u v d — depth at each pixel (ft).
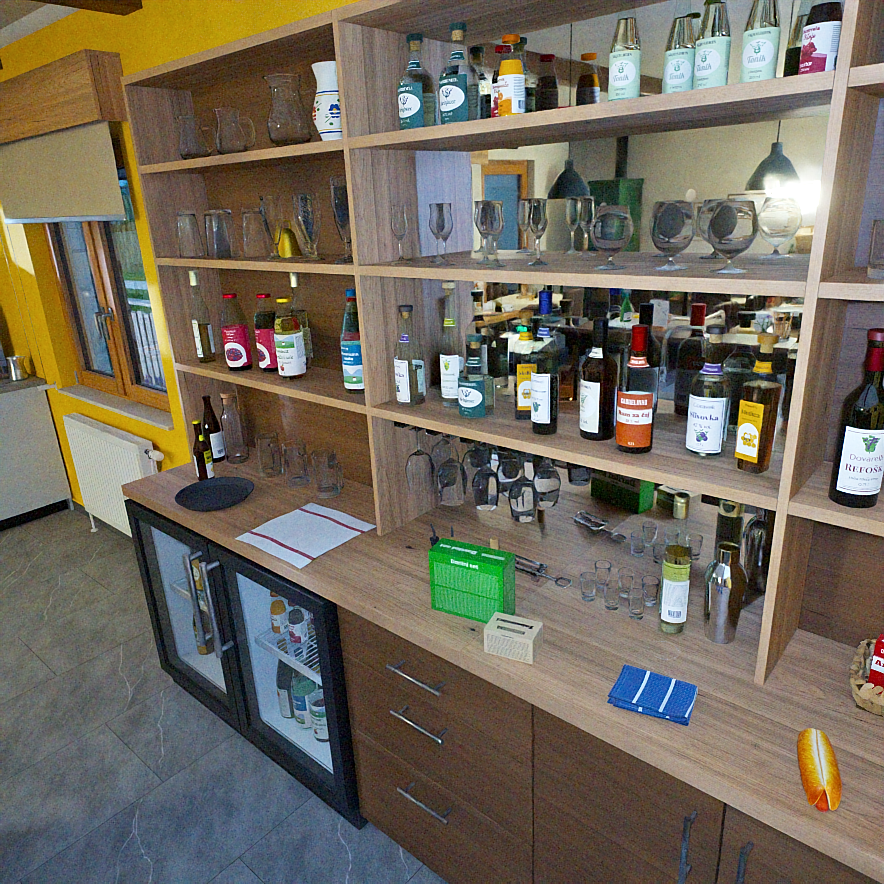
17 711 8.842
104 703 8.906
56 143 10.080
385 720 5.900
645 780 4.151
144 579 8.409
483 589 5.073
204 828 7.039
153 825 7.104
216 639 7.048
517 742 4.834
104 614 10.883
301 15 6.453
